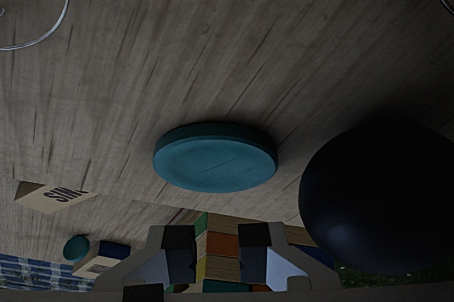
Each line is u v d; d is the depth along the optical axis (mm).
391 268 155
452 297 90
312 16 140
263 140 197
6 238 894
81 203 700
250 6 140
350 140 164
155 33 156
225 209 278
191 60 166
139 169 244
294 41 151
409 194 141
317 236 171
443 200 139
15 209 751
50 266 2452
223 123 196
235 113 192
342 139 169
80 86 186
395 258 149
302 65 161
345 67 159
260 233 142
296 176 234
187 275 146
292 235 594
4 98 199
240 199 264
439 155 145
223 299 104
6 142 233
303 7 137
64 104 199
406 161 145
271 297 103
